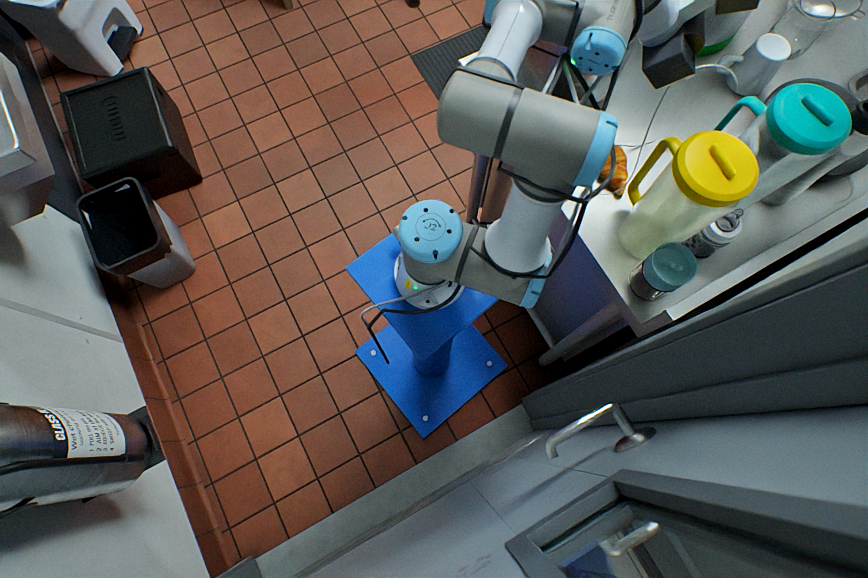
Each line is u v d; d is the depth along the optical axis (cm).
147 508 130.4
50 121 195.9
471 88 46.3
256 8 221.2
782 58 94.0
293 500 160.3
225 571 145.3
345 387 171.5
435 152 200.5
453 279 69.0
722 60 99.5
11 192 106.9
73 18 179.8
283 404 169.5
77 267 158.1
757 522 32.8
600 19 56.1
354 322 178.6
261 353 174.7
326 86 209.2
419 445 166.2
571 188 50.8
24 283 128.3
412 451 165.5
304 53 214.2
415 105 207.2
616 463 65.9
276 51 214.2
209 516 157.8
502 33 52.8
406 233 65.6
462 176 197.4
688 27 64.0
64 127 200.8
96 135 171.1
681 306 78.0
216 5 221.3
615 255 91.2
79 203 156.9
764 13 109.3
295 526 158.0
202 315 178.3
